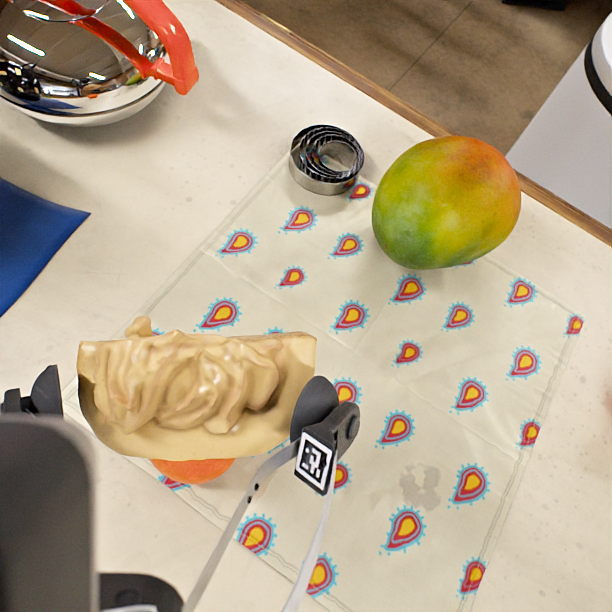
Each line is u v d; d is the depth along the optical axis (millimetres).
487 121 1732
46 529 61
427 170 453
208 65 615
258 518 408
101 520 392
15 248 475
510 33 1963
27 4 460
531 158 1067
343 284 513
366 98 633
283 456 214
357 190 567
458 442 461
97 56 470
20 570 55
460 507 437
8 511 56
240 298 488
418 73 1782
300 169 561
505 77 1846
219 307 481
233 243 513
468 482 447
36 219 490
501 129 1726
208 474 371
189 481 372
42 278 467
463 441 462
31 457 65
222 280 494
